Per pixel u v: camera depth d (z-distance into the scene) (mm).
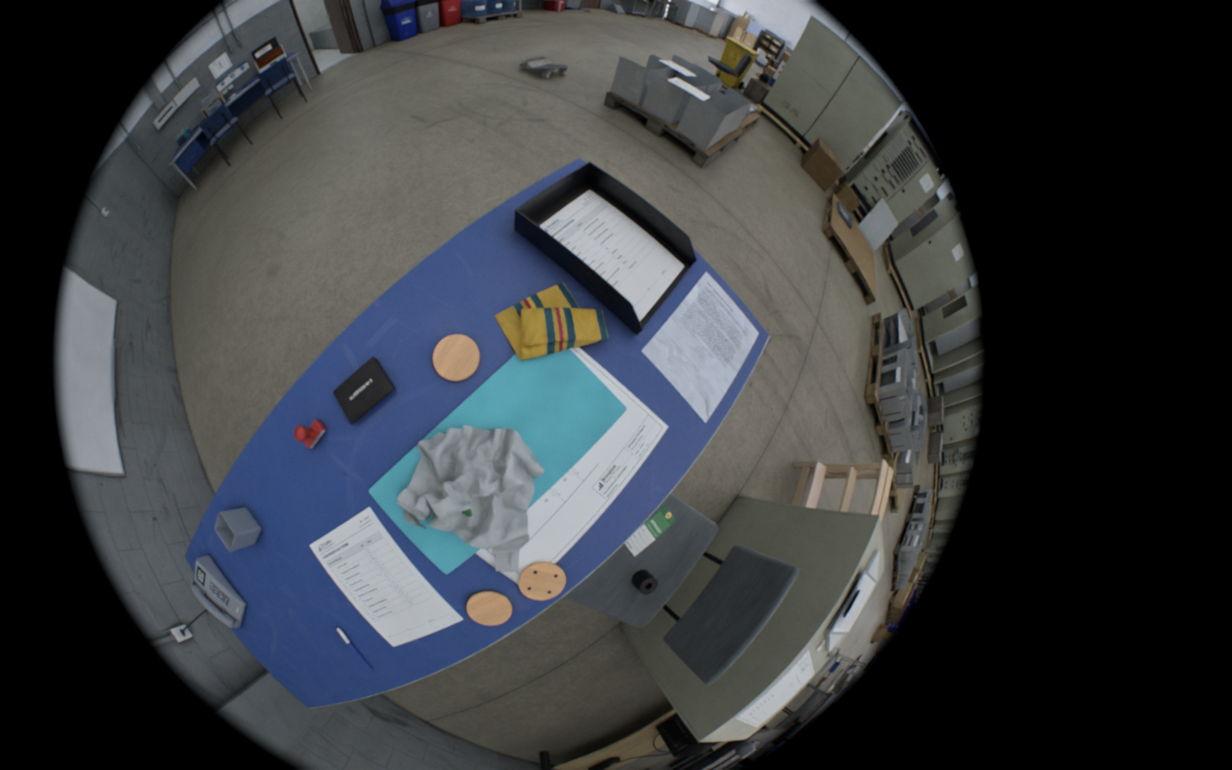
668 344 576
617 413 538
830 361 1374
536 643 1000
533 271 605
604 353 569
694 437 533
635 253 618
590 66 2106
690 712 301
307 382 540
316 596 422
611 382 556
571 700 869
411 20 2158
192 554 379
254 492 472
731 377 563
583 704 854
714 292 611
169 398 1041
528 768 525
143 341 889
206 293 1390
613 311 583
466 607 438
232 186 1682
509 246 618
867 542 294
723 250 1515
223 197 1651
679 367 566
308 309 1361
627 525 492
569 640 1004
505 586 460
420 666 393
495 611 437
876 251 1852
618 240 625
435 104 1811
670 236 605
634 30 2946
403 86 1938
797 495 1064
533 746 701
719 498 1181
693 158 1691
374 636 408
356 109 1852
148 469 584
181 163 1228
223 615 297
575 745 694
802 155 2120
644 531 730
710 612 495
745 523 970
